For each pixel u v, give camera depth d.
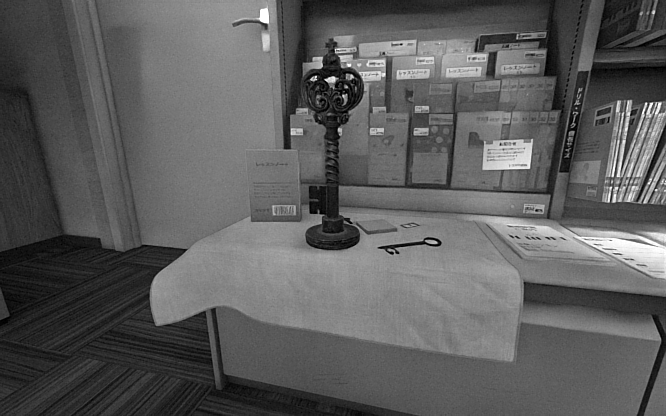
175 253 1.401
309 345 0.559
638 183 0.575
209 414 0.582
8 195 1.278
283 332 0.566
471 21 0.843
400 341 0.478
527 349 0.459
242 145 1.225
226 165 1.267
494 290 0.426
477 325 0.442
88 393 0.629
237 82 1.161
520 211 0.747
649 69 0.773
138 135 1.336
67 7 1.156
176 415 0.580
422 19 0.871
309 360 0.568
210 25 1.129
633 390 0.436
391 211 0.804
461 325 0.447
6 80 1.337
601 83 0.809
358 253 0.495
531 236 0.582
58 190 1.434
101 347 0.767
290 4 0.837
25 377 0.670
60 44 1.220
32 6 1.206
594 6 0.609
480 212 0.771
